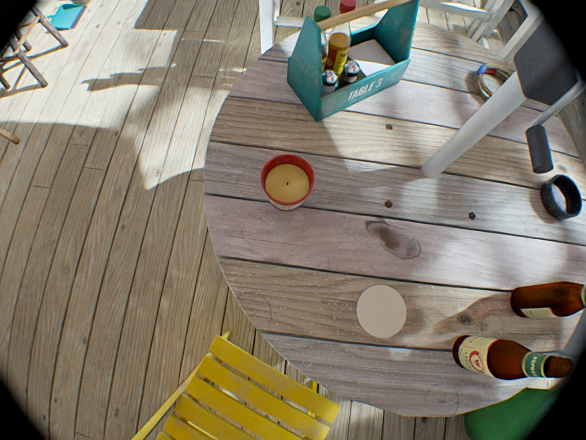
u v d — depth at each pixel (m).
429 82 0.667
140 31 1.628
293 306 0.505
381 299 0.511
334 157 0.604
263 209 0.556
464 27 1.746
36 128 1.406
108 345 1.114
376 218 0.559
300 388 0.703
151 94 1.482
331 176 0.583
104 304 1.162
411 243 0.546
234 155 0.589
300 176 0.524
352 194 0.572
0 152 1.358
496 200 0.581
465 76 0.680
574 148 0.637
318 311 0.504
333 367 0.477
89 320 1.139
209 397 0.688
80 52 1.571
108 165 1.356
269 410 0.685
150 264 1.221
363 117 0.627
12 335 1.095
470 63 0.696
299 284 0.517
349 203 0.566
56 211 1.274
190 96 1.484
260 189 0.569
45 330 1.114
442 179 0.590
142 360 1.105
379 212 0.563
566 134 0.648
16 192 1.294
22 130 1.401
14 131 1.398
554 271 0.538
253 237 0.539
